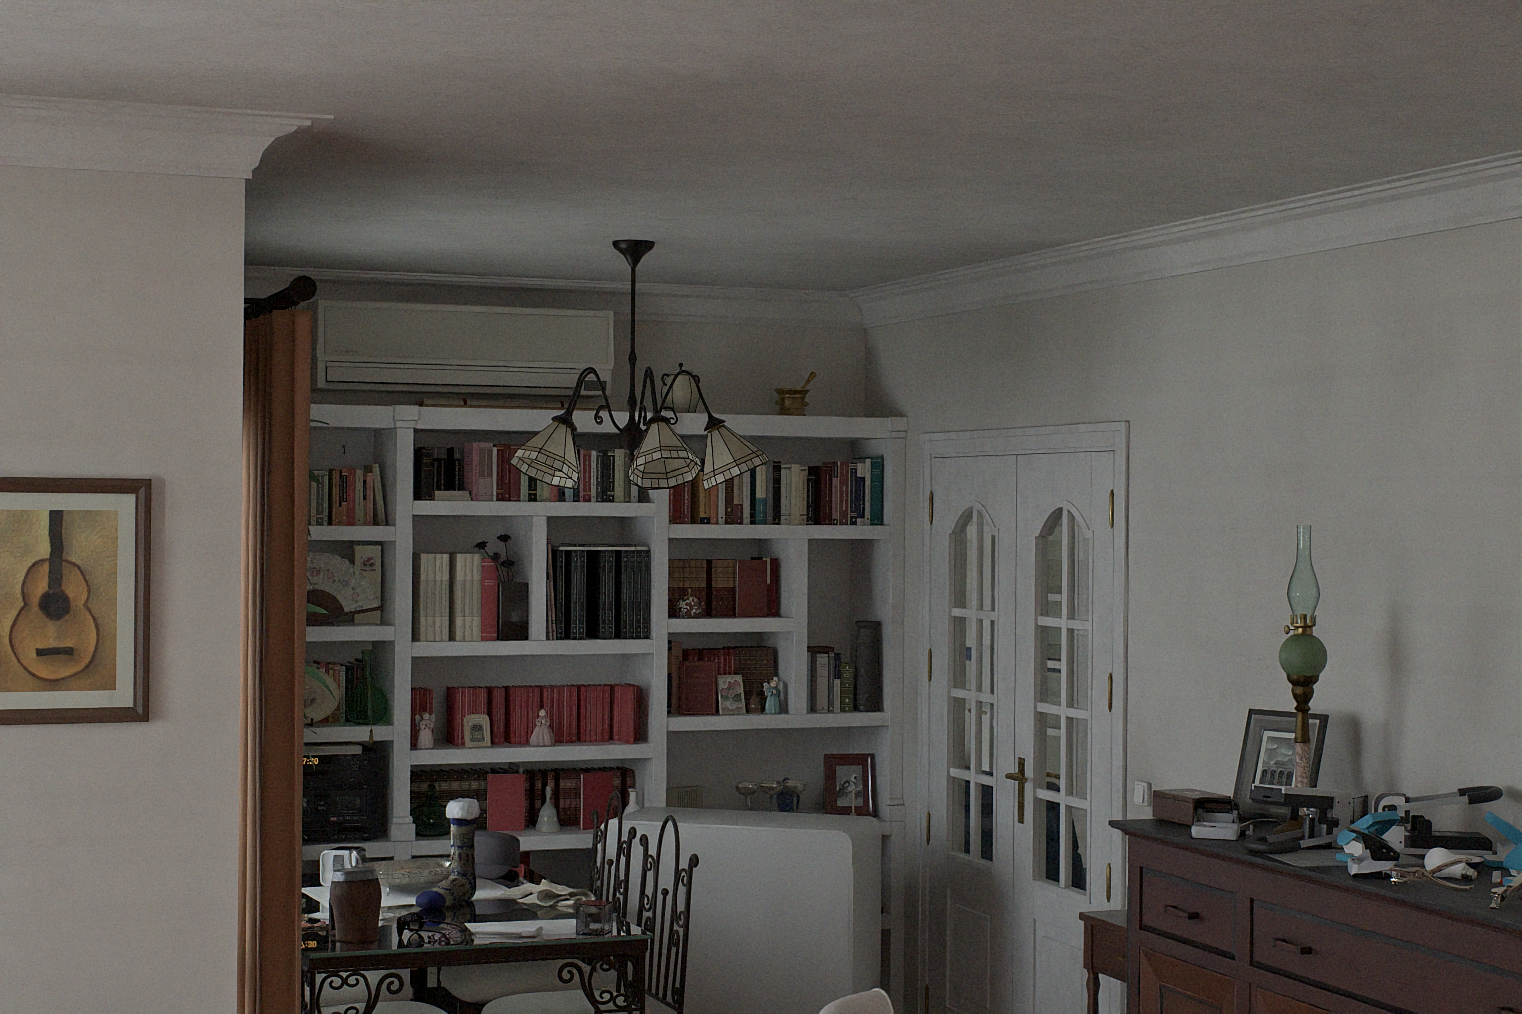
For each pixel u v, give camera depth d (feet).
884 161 17.473
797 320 28.202
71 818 15.524
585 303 27.240
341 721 25.707
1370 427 19.076
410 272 26.096
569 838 25.933
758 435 26.839
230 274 15.886
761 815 25.157
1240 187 18.696
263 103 15.188
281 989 16.346
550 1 12.048
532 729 26.284
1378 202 18.675
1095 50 13.200
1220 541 21.138
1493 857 16.767
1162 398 22.093
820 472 27.310
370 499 25.659
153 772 15.706
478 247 23.517
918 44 13.075
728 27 12.659
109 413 15.612
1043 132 16.071
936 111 15.264
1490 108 14.966
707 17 12.406
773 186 18.880
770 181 18.593
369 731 25.245
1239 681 20.827
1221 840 17.871
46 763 15.470
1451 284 18.132
